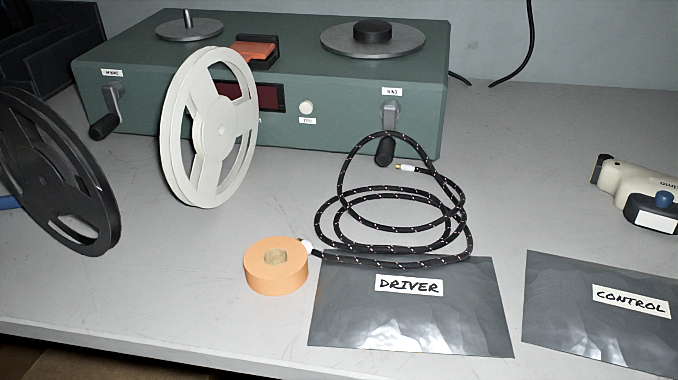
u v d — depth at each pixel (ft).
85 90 2.239
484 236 1.766
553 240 1.744
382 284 1.479
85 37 2.987
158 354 1.431
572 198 1.946
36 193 1.636
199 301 1.529
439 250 1.708
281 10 2.966
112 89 2.132
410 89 1.948
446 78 2.009
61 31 3.026
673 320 1.360
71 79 2.908
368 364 1.339
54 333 1.472
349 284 1.490
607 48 2.746
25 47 2.775
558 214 1.865
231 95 2.100
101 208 1.443
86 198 1.462
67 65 2.865
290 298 1.536
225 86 2.081
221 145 1.842
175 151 1.582
